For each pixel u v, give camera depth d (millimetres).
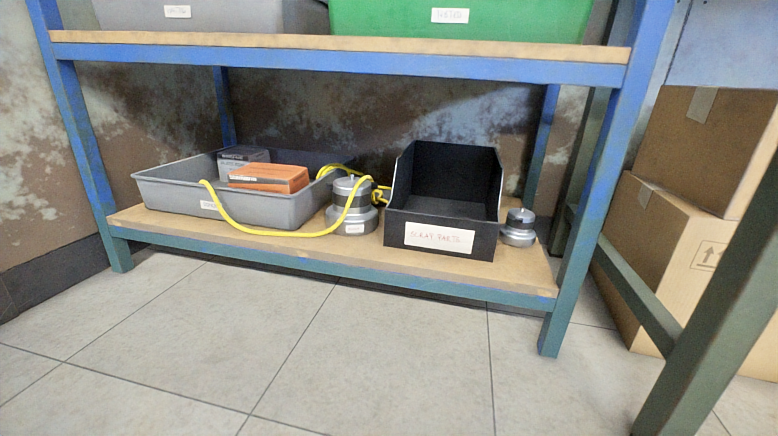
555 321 536
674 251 504
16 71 540
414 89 878
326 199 783
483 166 810
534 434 440
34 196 589
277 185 629
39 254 608
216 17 517
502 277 537
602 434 443
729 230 472
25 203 578
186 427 423
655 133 634
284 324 609
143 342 549
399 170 664
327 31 664
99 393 459
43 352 516
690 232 488
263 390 480
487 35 449
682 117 567
